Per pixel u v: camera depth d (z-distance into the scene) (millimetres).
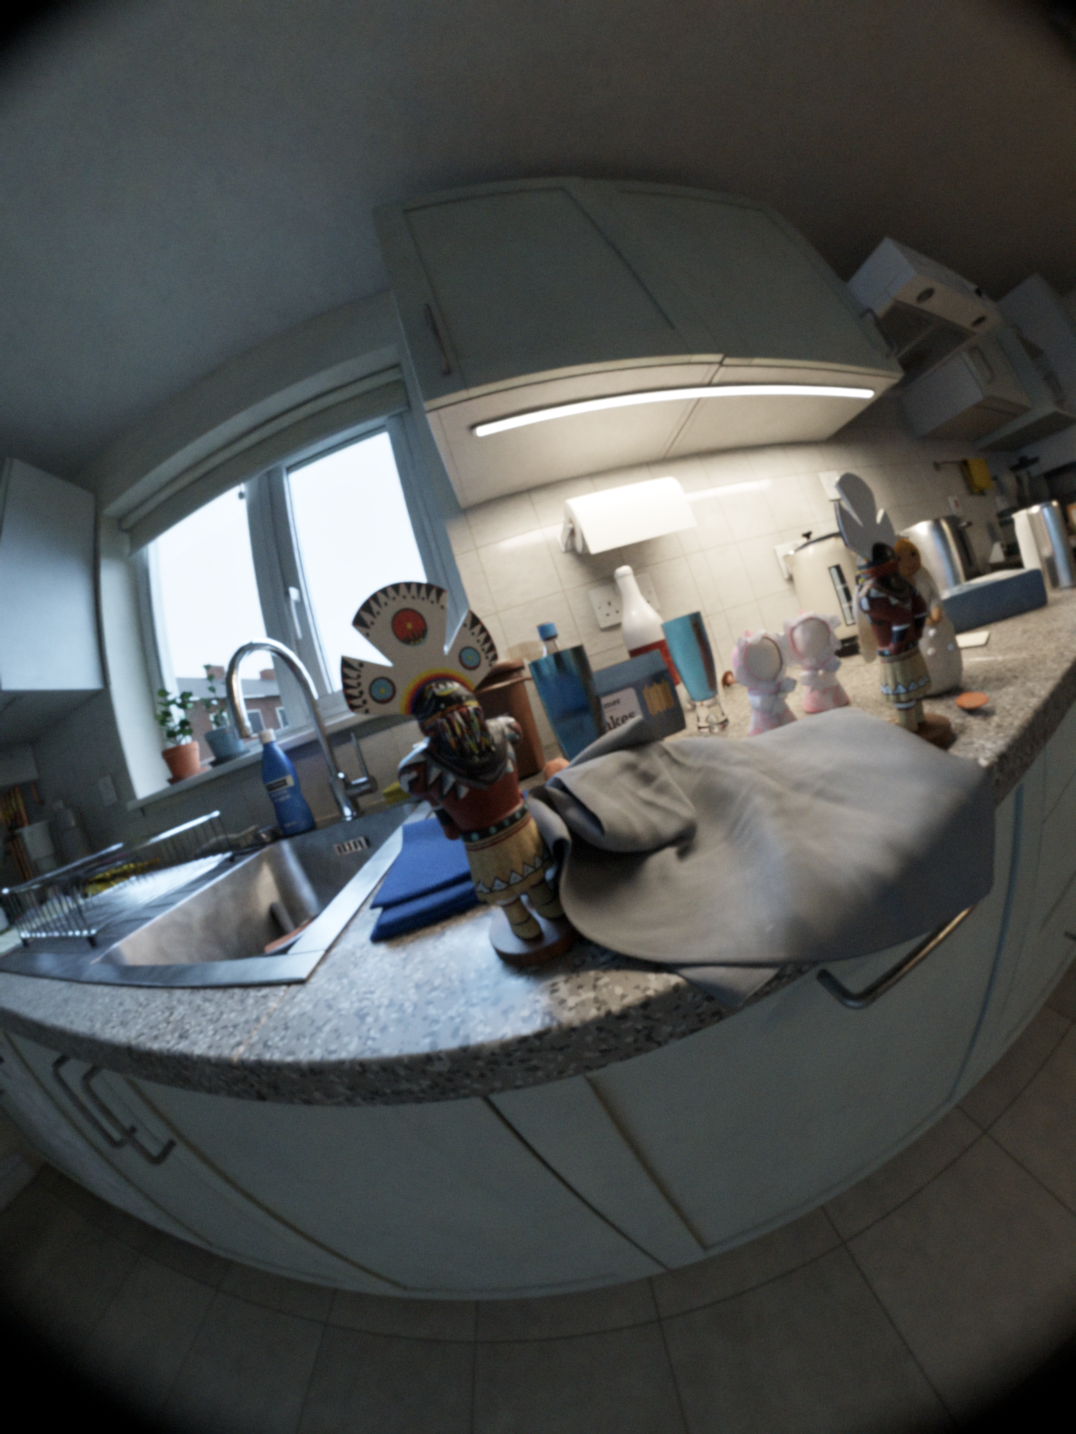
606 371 427
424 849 307
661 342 414
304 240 447
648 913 155
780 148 354
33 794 539
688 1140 162
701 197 440
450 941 184
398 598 166
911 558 233
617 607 722
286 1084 96
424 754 152
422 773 149
